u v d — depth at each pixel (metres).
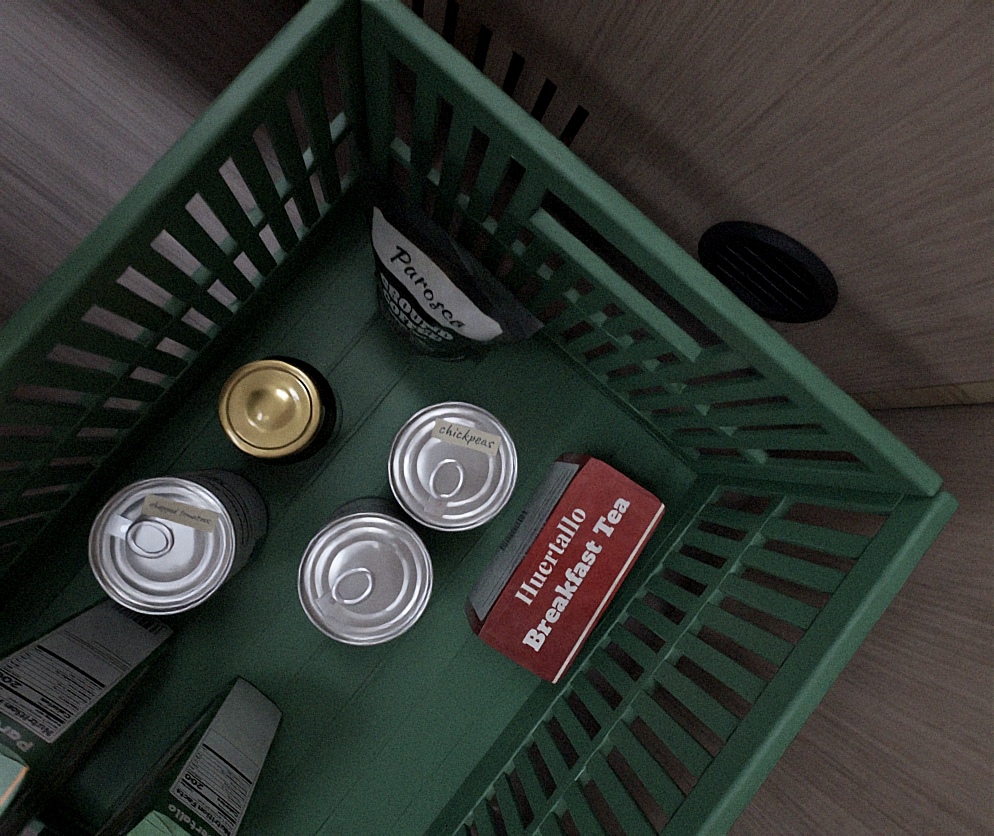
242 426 0.369
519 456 0.489
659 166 0.380
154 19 0.474
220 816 0.317
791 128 0.295
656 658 0.382
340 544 0.365
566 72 0.362
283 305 0.469
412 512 0.371
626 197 0.431
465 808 0.444
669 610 0.513
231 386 0.368
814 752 0.320
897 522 0.297
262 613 0.461
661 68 0.314
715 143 0.334
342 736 0.466
